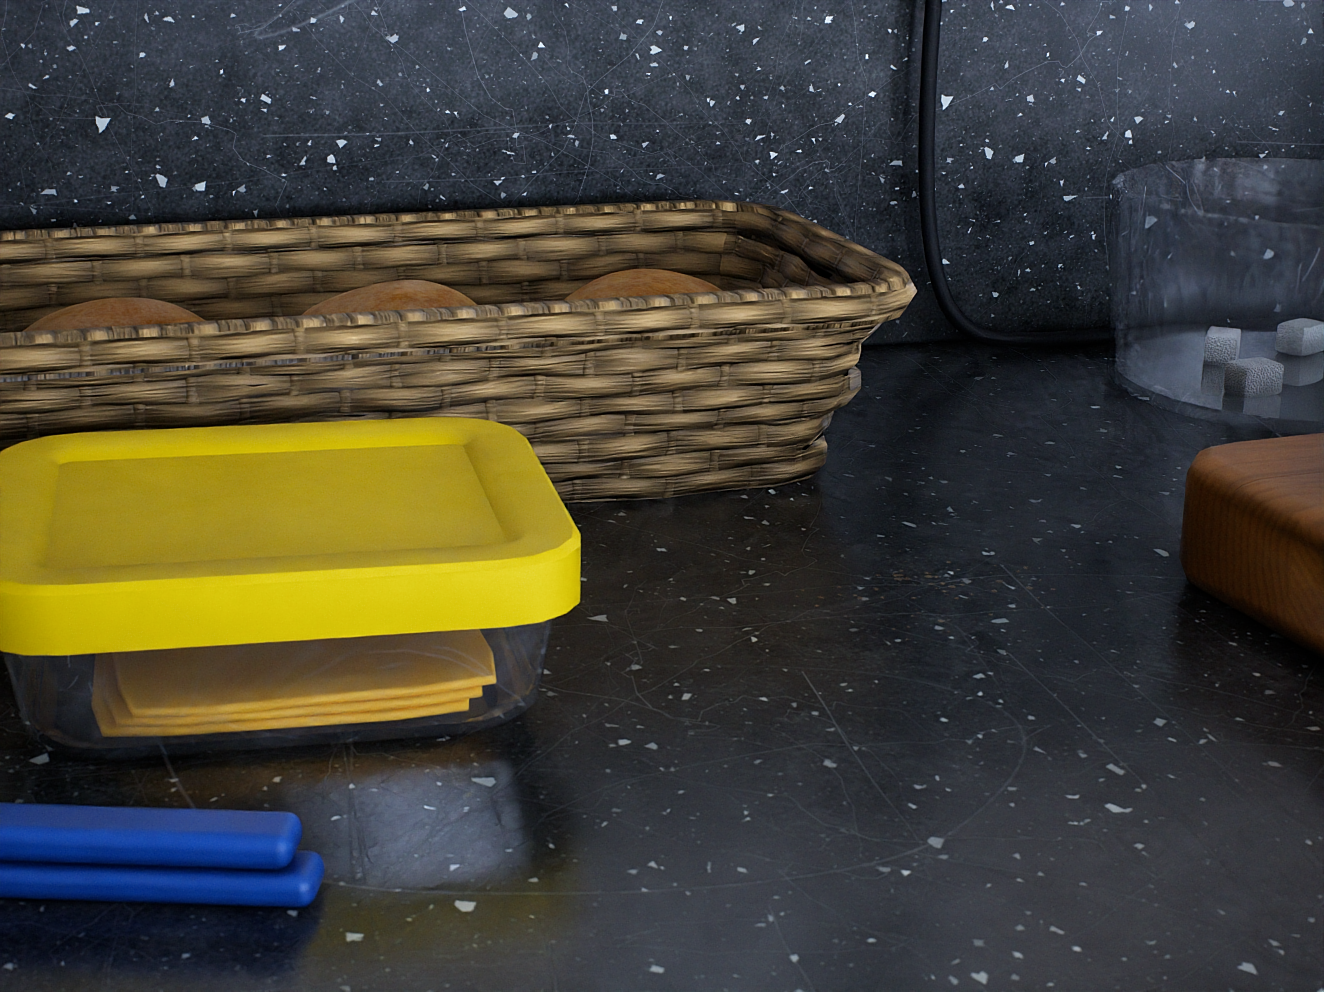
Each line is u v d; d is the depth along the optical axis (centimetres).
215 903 41.7
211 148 74.8
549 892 42.6
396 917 41.6
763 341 63.8
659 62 78.3
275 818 42.0
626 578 59.3
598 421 64.0
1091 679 53.1
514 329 60.6
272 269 71.6
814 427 66.5
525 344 61.0
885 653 54.5
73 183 73.9
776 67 79.5
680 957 40.3
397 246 72.9
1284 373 81.1
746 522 64.0
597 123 78.3
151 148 74.3
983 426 73.8
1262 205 86.7
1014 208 83.8
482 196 77.9
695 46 78.4
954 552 61.7
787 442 66.1
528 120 77.6
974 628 56.2
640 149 79.0
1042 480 68.2
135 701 48.2
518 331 60.6
